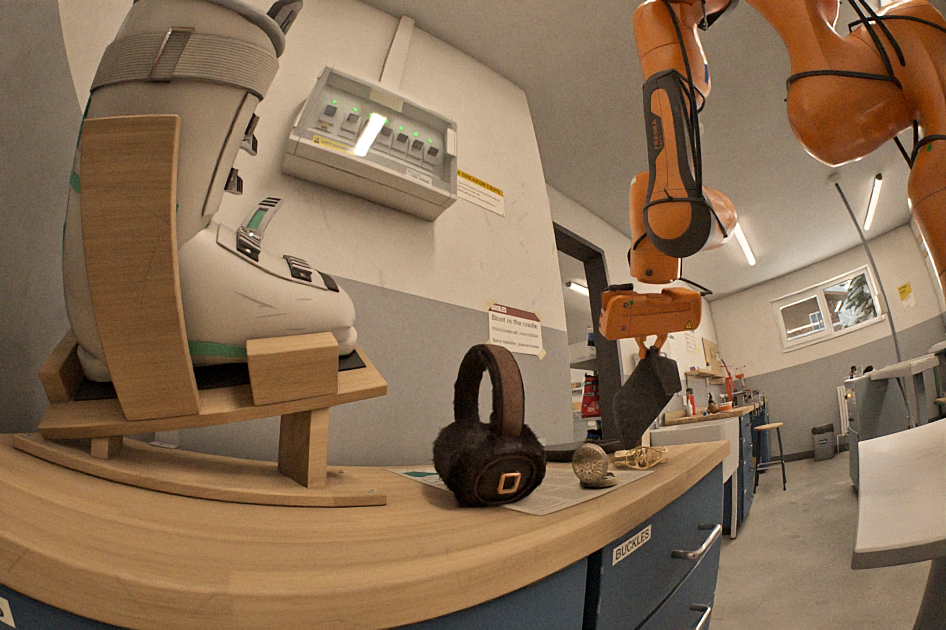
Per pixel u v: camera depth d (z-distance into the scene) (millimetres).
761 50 844
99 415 164
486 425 286
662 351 2407
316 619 95
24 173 122
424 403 637
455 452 280
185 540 111
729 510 1454
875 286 1834
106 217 131
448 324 729
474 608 146
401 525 212
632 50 1093
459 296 771
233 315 236
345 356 342
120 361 162
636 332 495
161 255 164
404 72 935
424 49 1056
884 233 1699
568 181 2025
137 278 157
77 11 92
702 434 1404
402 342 652
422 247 753
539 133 1662
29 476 75
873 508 62
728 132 1390
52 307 215
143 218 148
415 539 183
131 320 162
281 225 577
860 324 2040
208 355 233
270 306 254
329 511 229
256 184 566
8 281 129
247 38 161
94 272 135
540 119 1567
